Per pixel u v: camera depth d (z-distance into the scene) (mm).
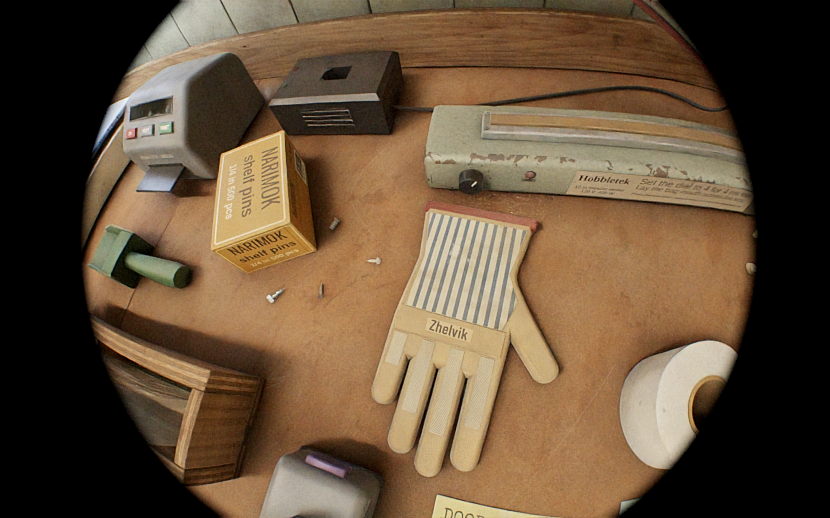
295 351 271
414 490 208
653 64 379
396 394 235
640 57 377
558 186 293
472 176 288
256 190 295
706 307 239
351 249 317
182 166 369
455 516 194
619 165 258
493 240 283
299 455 200
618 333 242
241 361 272
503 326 244
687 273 257
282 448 231
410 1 419
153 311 311
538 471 203
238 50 470
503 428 221
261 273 317
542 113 286
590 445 206
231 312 299
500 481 203
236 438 220
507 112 292
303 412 244
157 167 379
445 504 199
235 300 305
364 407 241
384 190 351
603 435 208
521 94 404
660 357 198
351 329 275
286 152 321
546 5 389
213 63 355
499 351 235
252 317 293
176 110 326
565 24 365
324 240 327
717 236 269
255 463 227
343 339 272
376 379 240
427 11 391
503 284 261
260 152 324
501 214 296
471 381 229
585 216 301
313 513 169
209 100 358
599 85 398
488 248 280
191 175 389
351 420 238
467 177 289
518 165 278
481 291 261
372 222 331
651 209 294
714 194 254
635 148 264
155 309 312
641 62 383
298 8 444
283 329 283
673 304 246
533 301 266
